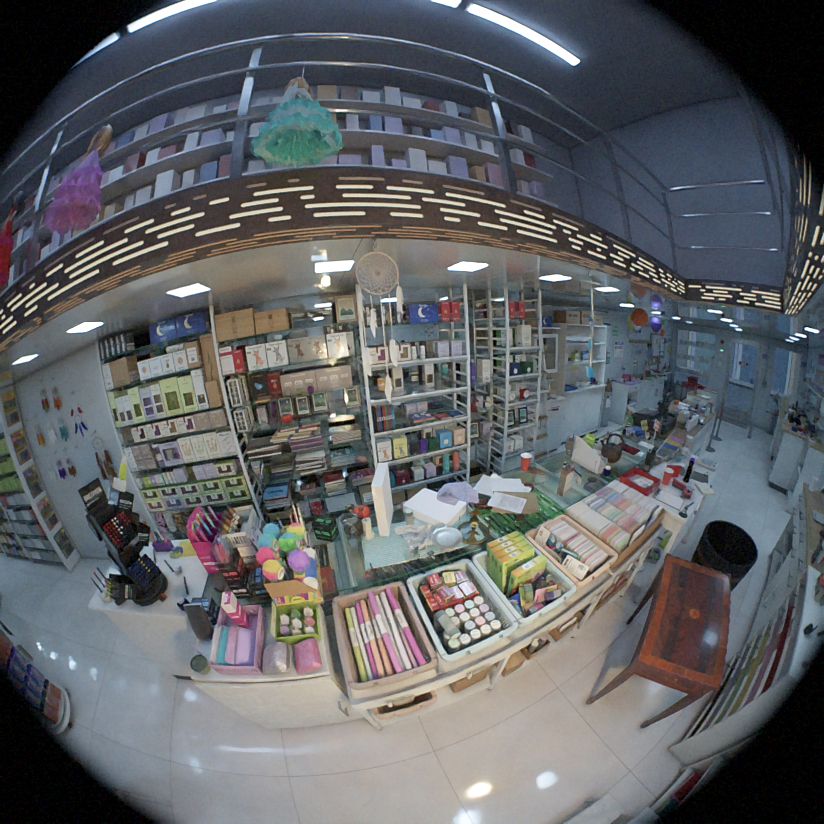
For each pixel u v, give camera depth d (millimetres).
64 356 1166
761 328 1683
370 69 1227
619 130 1473
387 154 1837
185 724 569
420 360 2193
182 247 577
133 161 880
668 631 590
